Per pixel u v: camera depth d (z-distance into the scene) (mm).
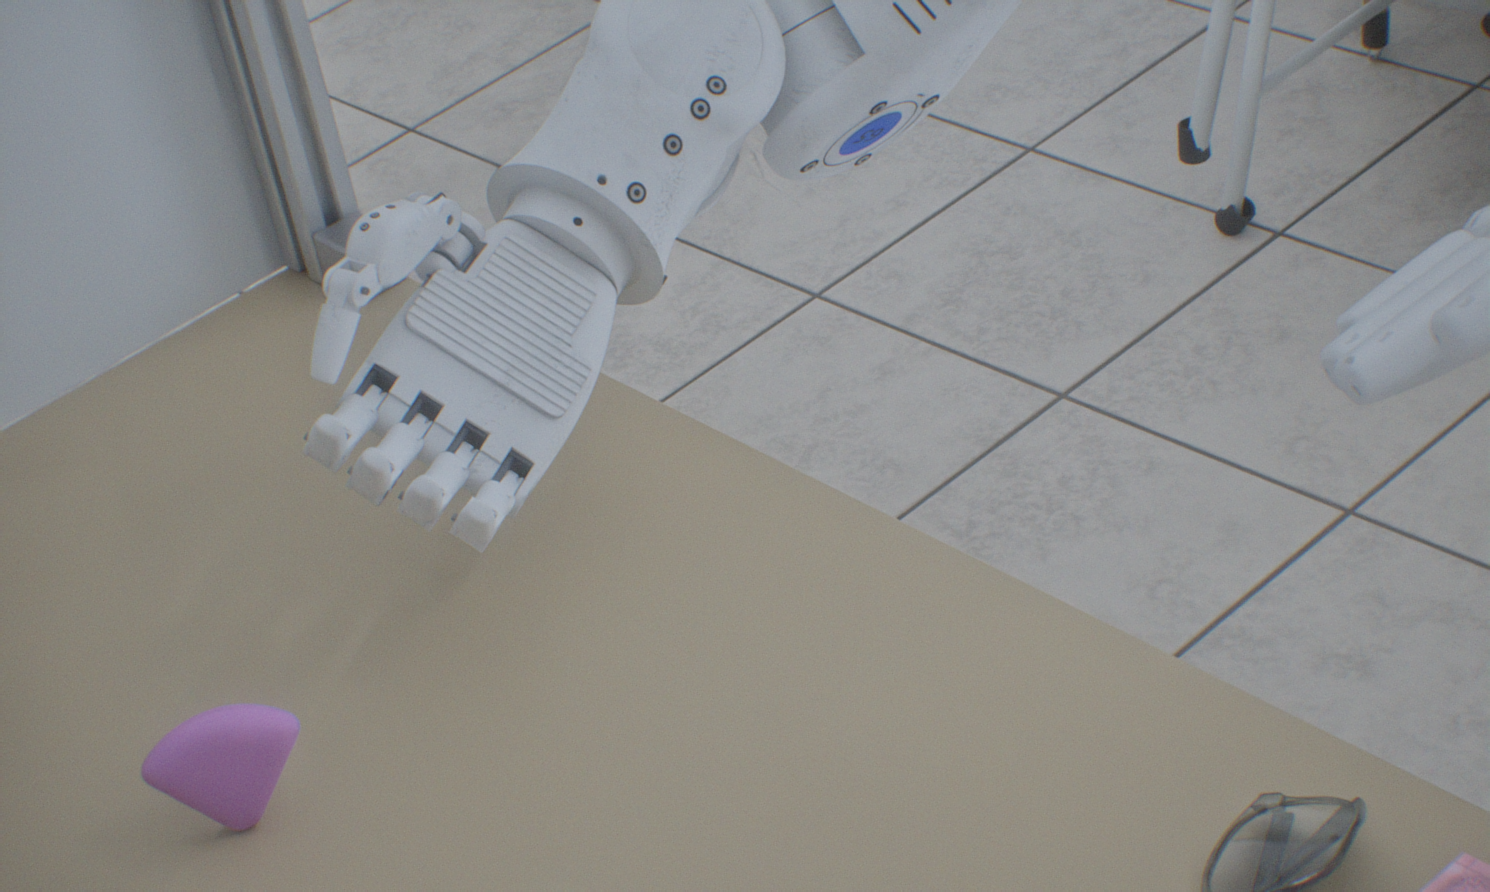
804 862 1061
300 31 1370
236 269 1427
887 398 2717
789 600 1180
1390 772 1052
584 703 1150
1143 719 1093
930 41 1227
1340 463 2537
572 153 1185
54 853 1129
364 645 1200
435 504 1099
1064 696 1110
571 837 1090
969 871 1045
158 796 1146
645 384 2796
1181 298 2771
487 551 1238
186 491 1307
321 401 1347
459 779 1126
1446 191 2843
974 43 1251
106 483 1321
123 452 1339
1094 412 2651
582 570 1217
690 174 1199
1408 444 2543
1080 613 1146
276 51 1365
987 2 1230
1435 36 3075
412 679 1178
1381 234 2803
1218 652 2369
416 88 3334
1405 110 2971
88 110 1346
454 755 1137
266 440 1329
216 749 1093
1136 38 3171
